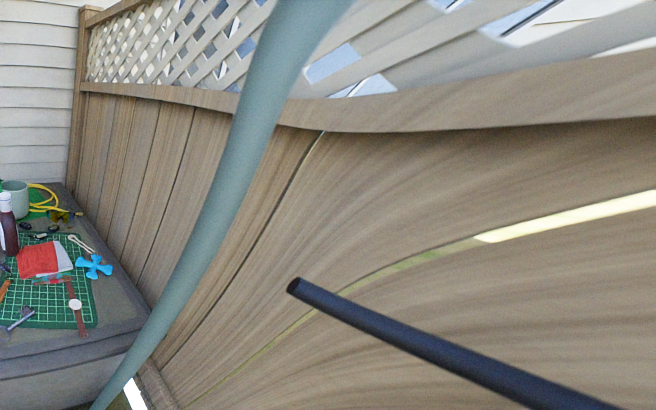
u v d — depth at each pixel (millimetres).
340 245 277
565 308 207
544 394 167
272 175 364
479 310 223
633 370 202
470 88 203
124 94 789
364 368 274
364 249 260
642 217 193
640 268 195
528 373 172
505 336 220
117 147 949
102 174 1107
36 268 733
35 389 584
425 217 231
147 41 651
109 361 588
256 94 177
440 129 209
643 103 179
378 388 270
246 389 409
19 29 1040
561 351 211
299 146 314
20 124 1295
